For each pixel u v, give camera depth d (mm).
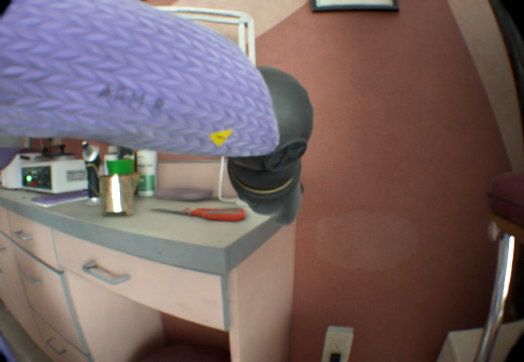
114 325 668
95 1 64
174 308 382
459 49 473
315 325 679
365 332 629
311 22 605
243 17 568
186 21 99
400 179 574
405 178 569
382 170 588
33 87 58
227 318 357
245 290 385
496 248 480
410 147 558
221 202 646
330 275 654
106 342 624
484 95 464
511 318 448
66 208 532
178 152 131
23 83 54
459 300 526
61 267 533
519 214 163
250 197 236
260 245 440
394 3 504
